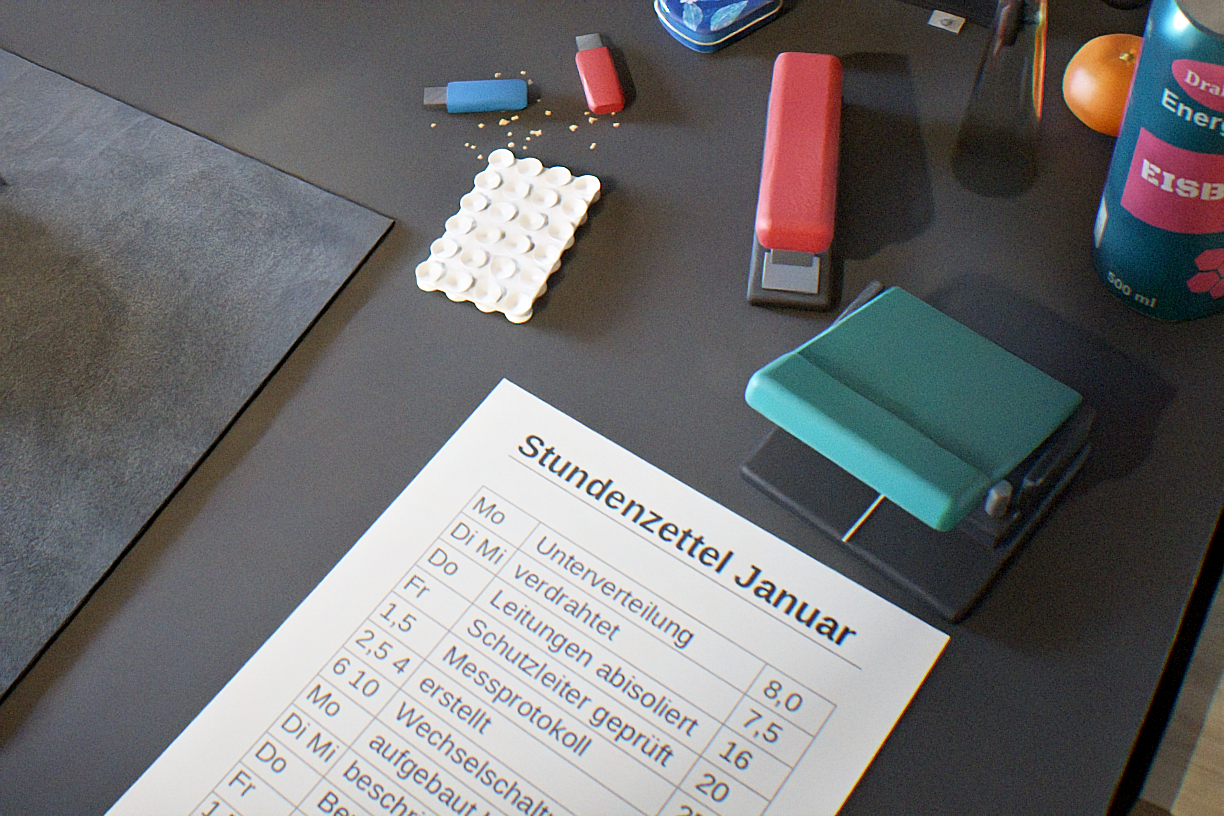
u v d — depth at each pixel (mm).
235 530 662
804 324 689
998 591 582
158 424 705
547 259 731
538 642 602
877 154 751
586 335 705
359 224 771
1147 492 599
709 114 789
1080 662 555
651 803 548
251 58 875
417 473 668
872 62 795
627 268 728
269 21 895
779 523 621
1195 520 586
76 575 655
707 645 589
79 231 798
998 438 560
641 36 837
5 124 865
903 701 558
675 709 573
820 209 669
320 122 831
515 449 668
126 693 615
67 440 706
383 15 883
